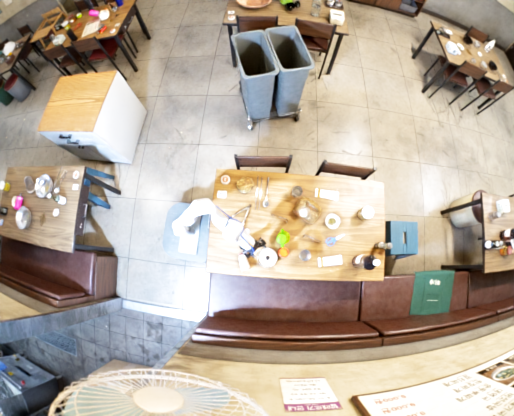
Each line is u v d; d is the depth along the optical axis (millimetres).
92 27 2158
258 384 928
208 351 1266
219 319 1682
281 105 2316
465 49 2118
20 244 1914
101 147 2141
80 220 1776
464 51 2108
